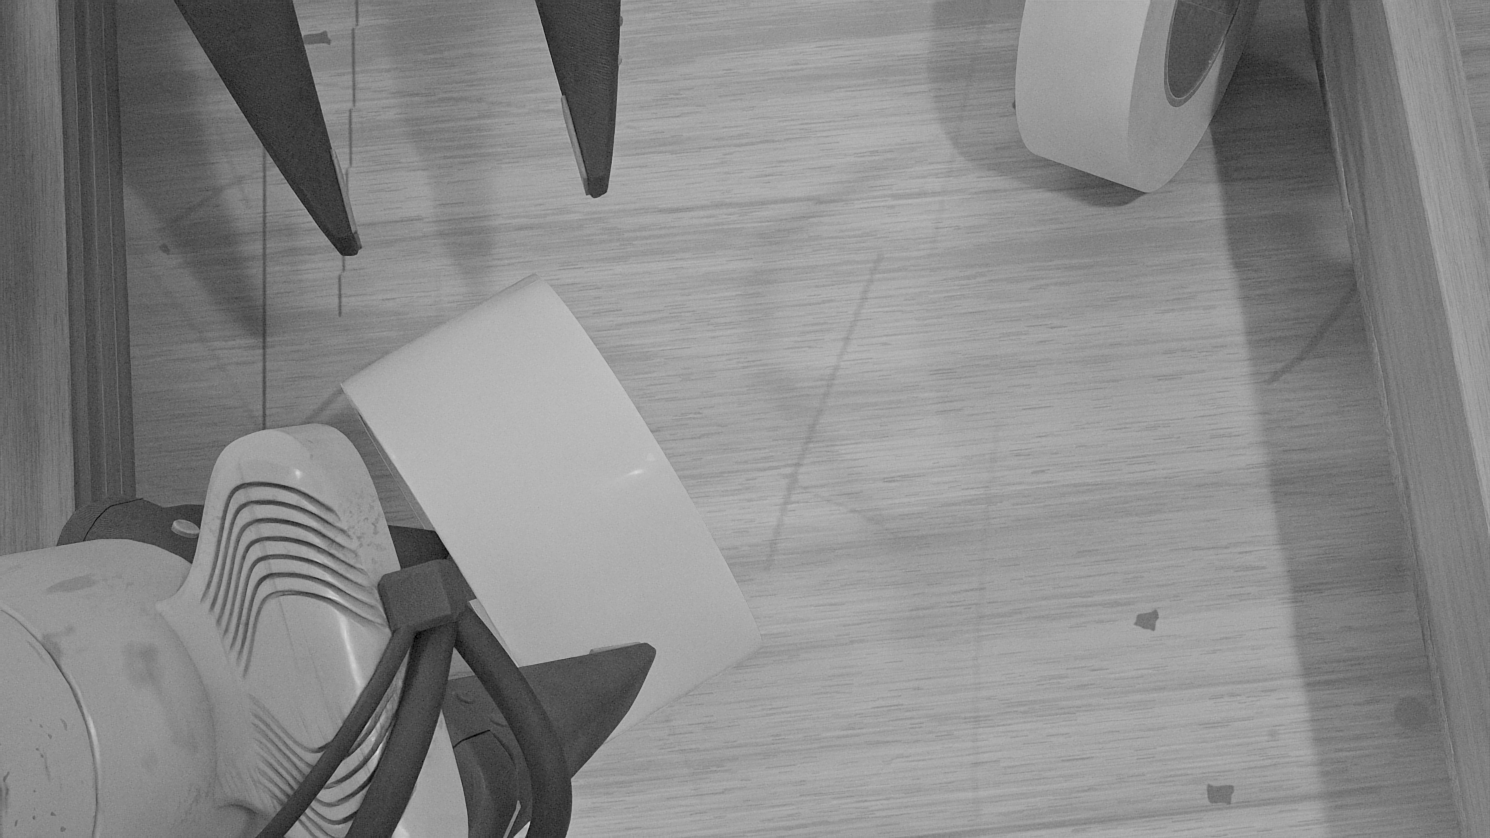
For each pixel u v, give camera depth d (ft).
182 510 2.576
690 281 3.646
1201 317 3.639
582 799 3.375
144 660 2.212
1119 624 3.474
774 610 3.473
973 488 3.541
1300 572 3.505
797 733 3.412
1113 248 3.676
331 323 3.613
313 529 2.212
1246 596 3.491
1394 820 3.384
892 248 3.670
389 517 3.511
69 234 3.393
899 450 3.559
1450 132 3.139
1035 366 3.608
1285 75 3.781
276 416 3.561
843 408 3.580
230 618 2.237
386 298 3.628
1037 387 3.596
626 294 3.637
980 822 3.373
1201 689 3.443
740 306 3.633
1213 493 3.544
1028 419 3.579
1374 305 3.534
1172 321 3.636
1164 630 3.472
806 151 3.723
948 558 3.504
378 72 3.758
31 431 3.274
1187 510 3.534
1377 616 3.484
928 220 3.687
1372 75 3.339
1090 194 3.706
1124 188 3.710
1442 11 3.200
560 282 3.642
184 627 2.245
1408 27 3.191
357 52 3.769
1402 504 3.503
